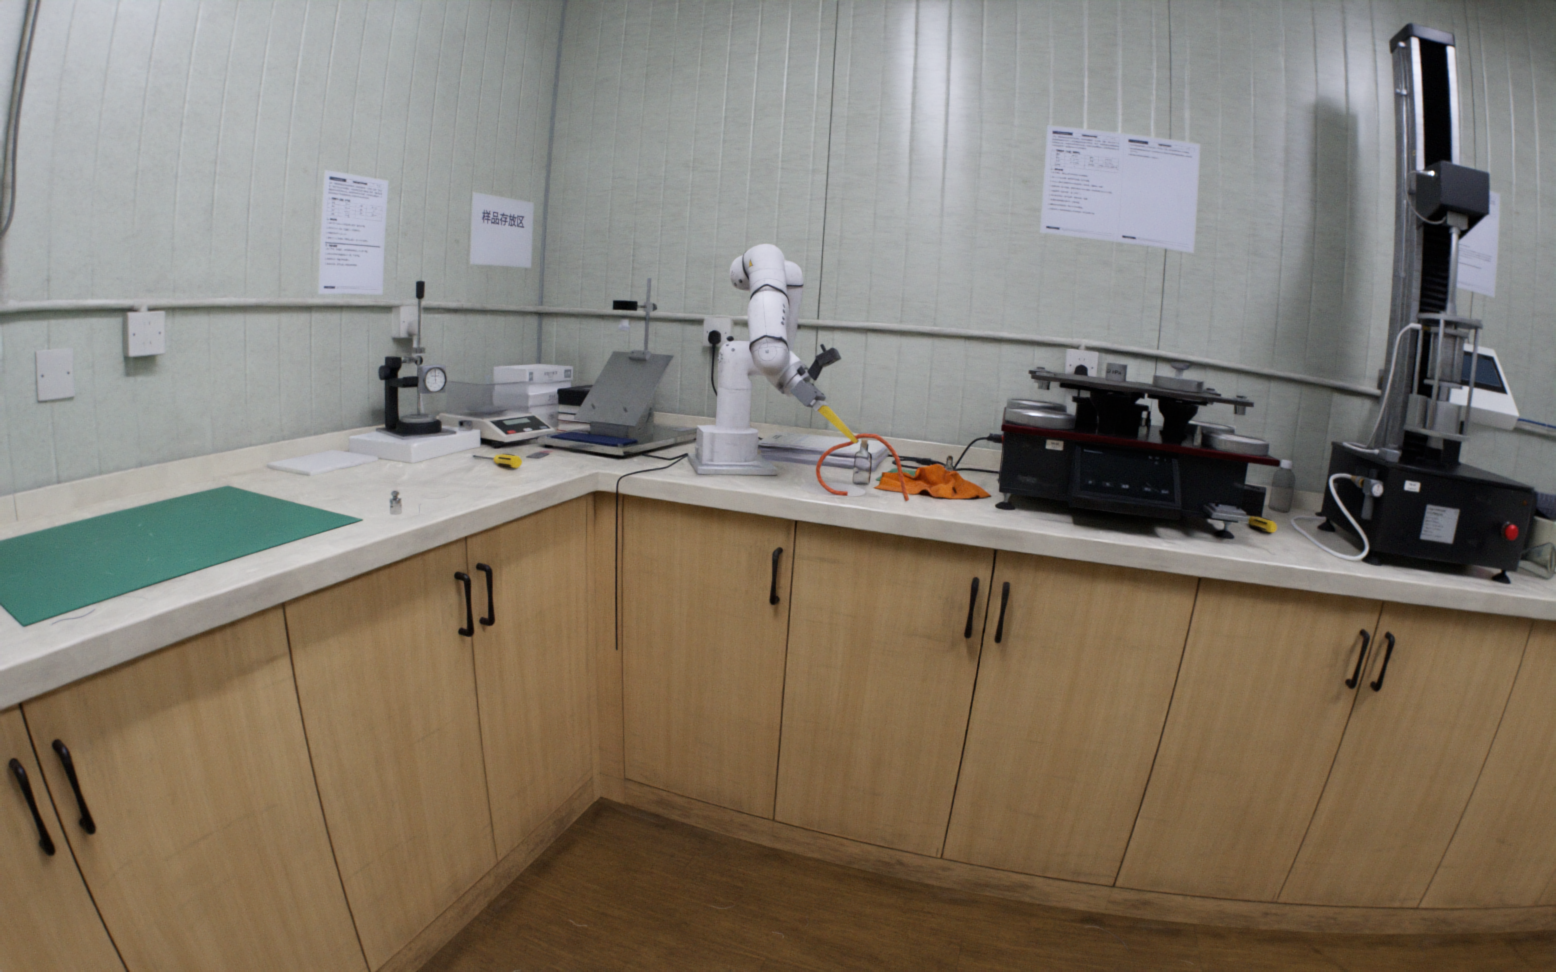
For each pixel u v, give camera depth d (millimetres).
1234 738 1325
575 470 1649
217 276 1290
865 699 1580
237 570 863
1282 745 1290
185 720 758
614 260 2313
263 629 884
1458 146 1155
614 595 1745
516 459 1594
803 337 2157
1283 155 1616
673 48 2120
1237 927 1376
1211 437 1397
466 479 1492
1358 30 1453
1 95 735
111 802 640
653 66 2152
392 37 1587
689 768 1768
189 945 723
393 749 1148
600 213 2300
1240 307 1739
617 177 2259
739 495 1563
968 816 1549
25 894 504
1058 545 1365
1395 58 1233
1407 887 1214
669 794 1808
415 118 1739
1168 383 1508
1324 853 1282
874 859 1649
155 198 1105
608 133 2242
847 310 2101
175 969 693
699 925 1449
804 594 1583
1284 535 1447
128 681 677
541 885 1515
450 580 1268
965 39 1842
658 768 1800
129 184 1041
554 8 2167
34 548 804
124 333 1094
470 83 1901
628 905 1489
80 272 983
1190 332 1799
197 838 762
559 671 1647
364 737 1081
